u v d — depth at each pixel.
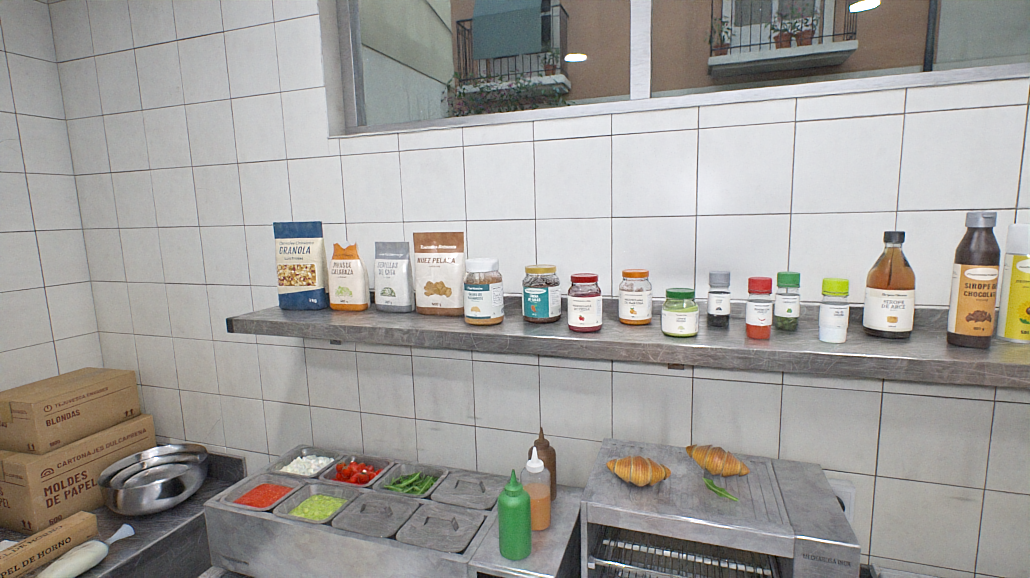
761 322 0.973
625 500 0.985
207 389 1.798
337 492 1.368
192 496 1.713
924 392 1.084
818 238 1.106
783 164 1.107
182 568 1.573
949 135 1.005
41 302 1.775
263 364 1.694
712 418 1.237
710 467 1.049
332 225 1.520
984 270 0.858
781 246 1.132
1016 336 0.910
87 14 1.721
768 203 1.128
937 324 1.045
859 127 1.052
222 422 1.799
